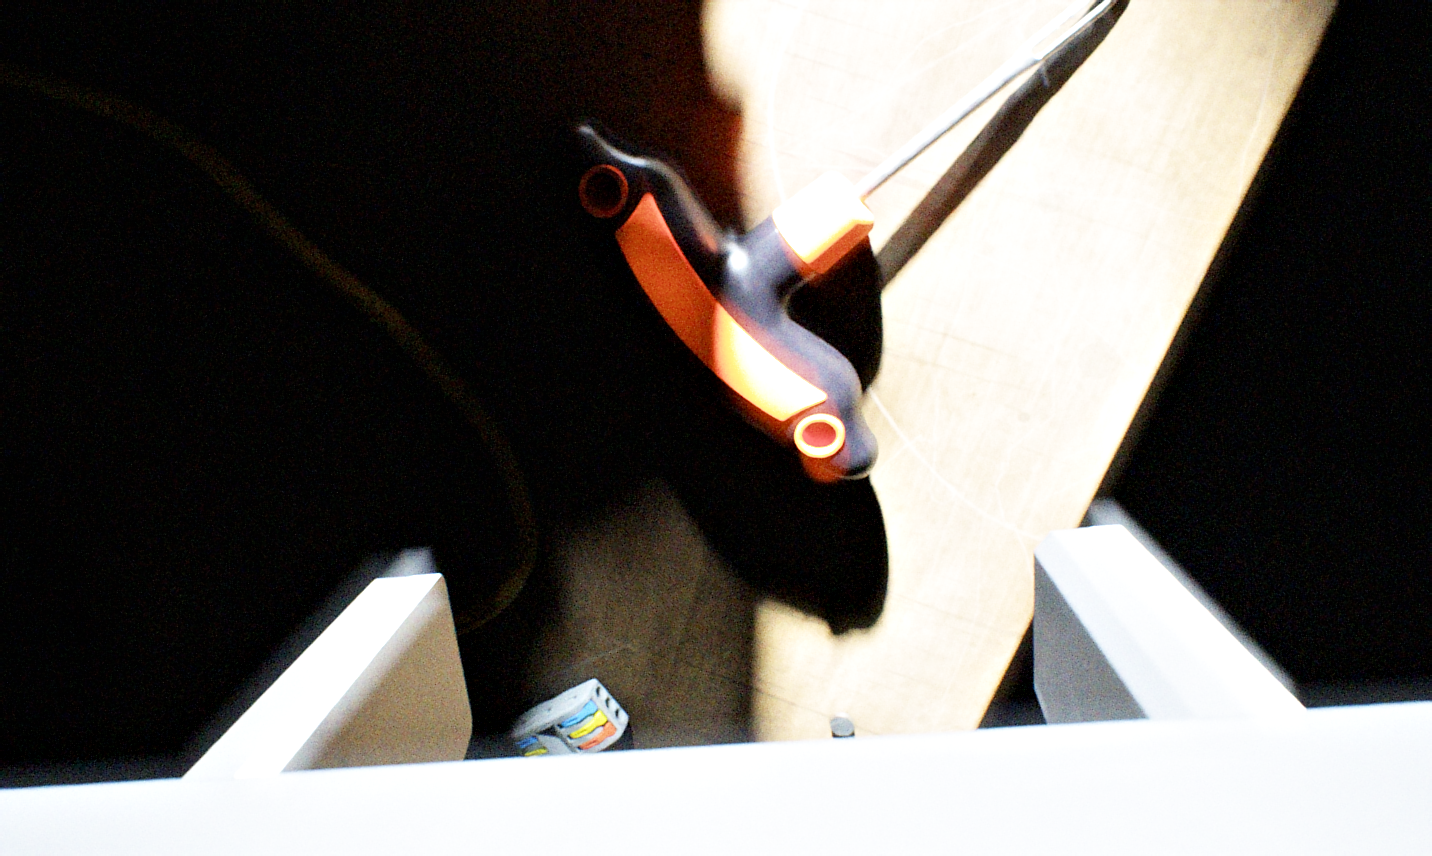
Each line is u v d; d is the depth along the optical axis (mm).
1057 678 115
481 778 60
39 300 371
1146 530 1307
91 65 329
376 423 363
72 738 467
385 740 106
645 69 294
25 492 411
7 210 358
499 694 403
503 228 323
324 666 103
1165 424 1246
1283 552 1282
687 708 387
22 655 426
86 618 434
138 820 59
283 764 85
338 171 327
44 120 341
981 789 55
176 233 348
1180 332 1198
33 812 61
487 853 54
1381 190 1096
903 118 285
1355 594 1285
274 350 359
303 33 311
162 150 336
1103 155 279
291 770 86
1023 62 268
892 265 303
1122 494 1294
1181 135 273
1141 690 88
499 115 309
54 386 386
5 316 377
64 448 397
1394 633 1296
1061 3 266
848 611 355
